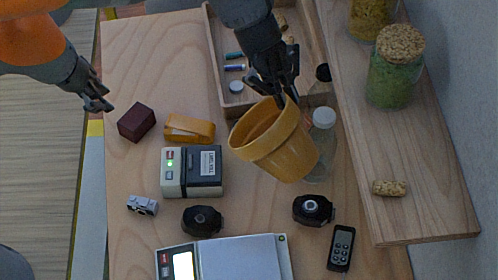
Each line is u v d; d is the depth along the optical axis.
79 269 2.209
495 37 0.823
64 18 1.812
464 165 0.982
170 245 1.475
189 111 1.629
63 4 1.011
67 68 1.312
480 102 0.896
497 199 0.880
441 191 0.980
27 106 1.707
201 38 1.728
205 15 1.682
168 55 1.718
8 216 1.567
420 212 0.970
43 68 1.272
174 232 1.488
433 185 0.987
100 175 2.361
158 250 1.441
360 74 1.095
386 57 0.965
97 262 2.211
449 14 0.962
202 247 1.396
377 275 1.376
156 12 1.841
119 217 1.525
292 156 1.228
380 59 0.992
